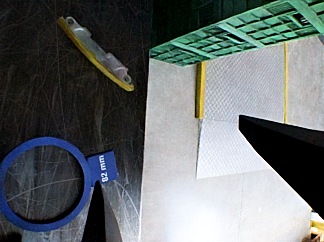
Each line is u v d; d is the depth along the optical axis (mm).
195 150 1640
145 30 309
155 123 1432
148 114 1400
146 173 1393
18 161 218
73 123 253
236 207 1953
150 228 1410
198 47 1201
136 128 302
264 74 2152
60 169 244
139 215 305
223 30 981
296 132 100
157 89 1440
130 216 296
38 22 227
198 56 1317
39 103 231
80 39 250
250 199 2085
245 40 1038
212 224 1764
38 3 226
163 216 1471
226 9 866
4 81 210
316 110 3151
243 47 1150
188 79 1597
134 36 299
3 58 208
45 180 234
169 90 1497
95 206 93
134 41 299
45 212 233
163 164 1470
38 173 230
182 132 1565
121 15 287
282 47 2406
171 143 1508
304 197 107
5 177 210
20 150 214
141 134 307
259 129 114
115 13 282
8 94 212
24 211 220
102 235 79
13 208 214
